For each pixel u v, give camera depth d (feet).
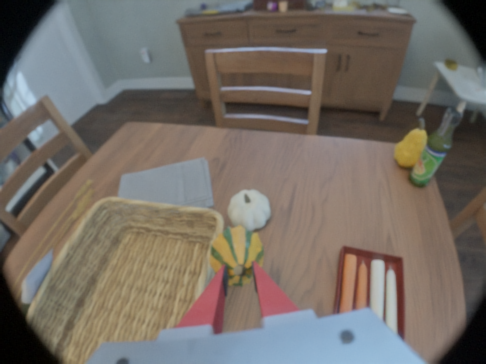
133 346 0.306
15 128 2.051
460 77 4.768
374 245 1.428
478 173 4.768
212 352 0.285
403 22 4.496
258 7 5.409
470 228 3.889
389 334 0.264
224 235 0.872
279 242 1.515
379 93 5.880
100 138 7.320
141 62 8.840
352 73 5.720
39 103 2.245
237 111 7.535
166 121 7.557
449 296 1.142
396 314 1.131
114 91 9.569
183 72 8.736
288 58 2.343
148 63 8.802
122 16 7.547
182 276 1.398
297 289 1.299
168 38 7.839
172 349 0.296
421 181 1.646
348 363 0.233
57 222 1.791
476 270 3.332
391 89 5.680
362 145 2.094
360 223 1.549
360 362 0.231
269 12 5.241
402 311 1.087
